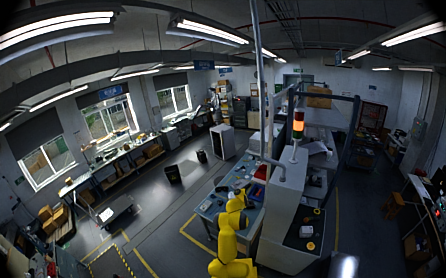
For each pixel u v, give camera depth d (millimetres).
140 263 1406
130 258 1450
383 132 2805
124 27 1255
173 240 1821
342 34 1546
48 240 1056
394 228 982
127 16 1027
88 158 2731
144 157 4050
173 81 4776
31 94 414
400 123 2145
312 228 886
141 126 4100
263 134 620
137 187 3049
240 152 4058
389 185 1730
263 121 591
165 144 4777
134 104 3733
